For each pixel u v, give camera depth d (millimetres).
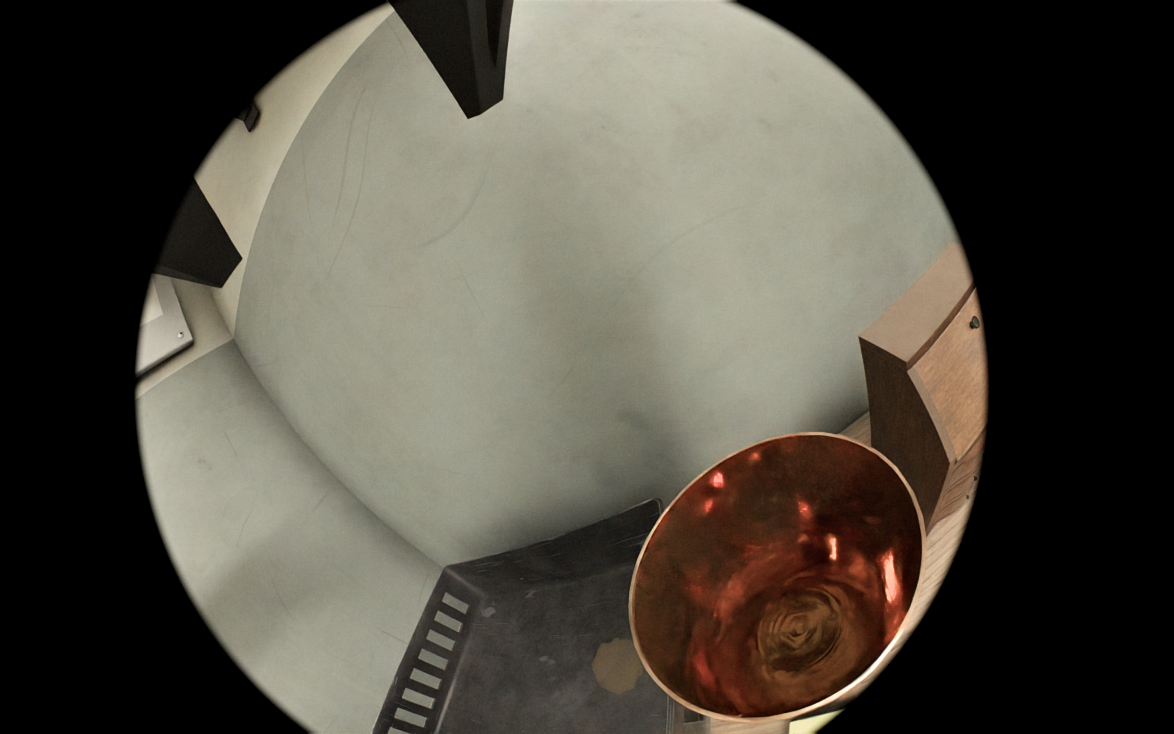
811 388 156
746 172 108
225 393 198
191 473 129
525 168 128
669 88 93
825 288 126
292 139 114
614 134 113
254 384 239
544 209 138
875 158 73
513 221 143
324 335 196
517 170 129
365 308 179
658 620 72
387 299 174
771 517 95
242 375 226
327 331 194
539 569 238
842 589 75
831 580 84
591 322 163
